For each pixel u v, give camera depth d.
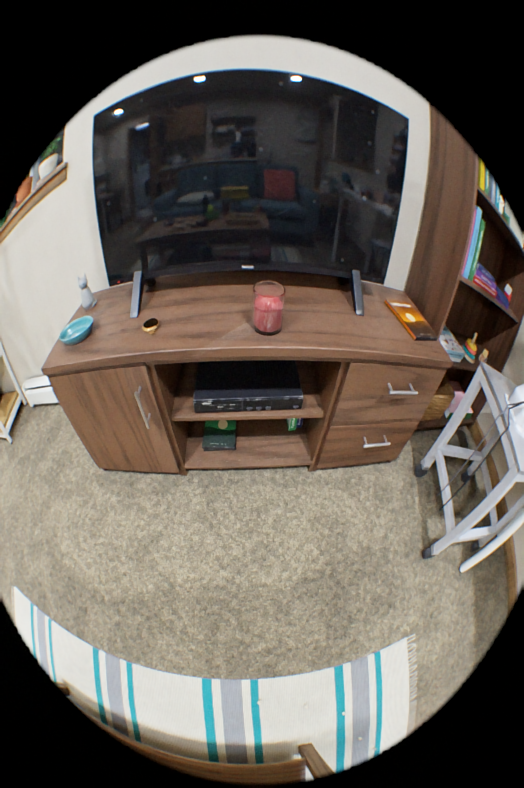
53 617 0.505
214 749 0.352
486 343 0.946
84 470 0.939
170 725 0.392
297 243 0.632
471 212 0.378
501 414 0.433
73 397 0.628
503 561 0.623
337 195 0.531
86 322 0.619
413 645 0.558
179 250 0.618
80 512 0.821
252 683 0.543
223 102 0.344
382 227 0.580
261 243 0.629
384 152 0.415
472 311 0.910
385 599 0.698
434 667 0.457
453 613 0.584
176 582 0.735
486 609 0.510
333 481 0.991
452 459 1.046
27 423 1.046
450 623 0.560
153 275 0.656
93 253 0.710
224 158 0.460
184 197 0.518
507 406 0.435
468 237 0.442
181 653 0.587
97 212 0.478
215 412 0.788
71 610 0.564
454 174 0.378
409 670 0.494
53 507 0.800
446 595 0.647
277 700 0.504
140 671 0.508
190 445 0.985
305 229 0.604
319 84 0.296
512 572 0.512
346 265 0.674
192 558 0.793
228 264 0.665
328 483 0.986
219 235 0.605
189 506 0.906
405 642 0.574
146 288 0.752
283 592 0.741
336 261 0.667
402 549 0.806
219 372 0.822
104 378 0.597
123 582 0.699
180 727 0.396
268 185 0.519
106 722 0.288
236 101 0.345
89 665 0.446
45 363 0.535
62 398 0.624
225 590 0.737
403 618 0.639
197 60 0.279
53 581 0.604
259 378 0.813
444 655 0.474
